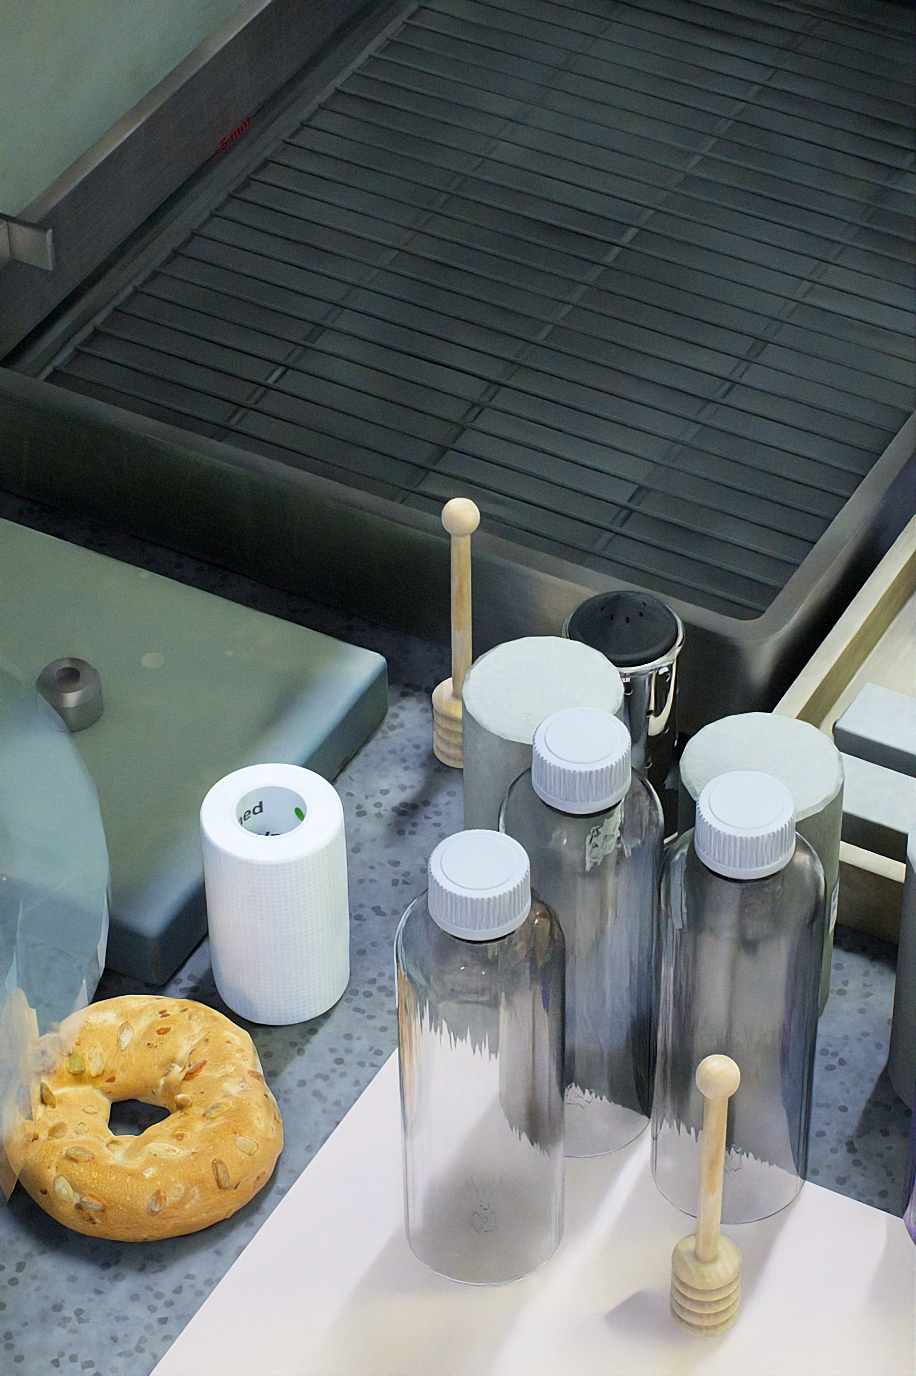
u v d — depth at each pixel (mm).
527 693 1228
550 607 1350
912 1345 1163
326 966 1252
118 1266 1191
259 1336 1169
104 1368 1163
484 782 1235
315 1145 1225
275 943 1236
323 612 1408
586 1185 1210
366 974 1278
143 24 1616
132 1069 1224
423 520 1352
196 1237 1199
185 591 1375
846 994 1269
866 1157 1219
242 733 1322
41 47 1550
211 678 1342
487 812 1243
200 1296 1182
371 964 1282
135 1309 1179
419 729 1363
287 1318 1174
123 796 1300
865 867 1270
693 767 1203
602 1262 1188
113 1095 1227
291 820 1243
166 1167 1183
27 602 1372
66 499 1442
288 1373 1159
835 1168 1216
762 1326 1169
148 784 1304
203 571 1426
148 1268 1190
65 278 1516
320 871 1222
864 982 1273
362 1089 1242
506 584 1354
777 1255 1189
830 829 1202
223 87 1580
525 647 1244
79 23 1570
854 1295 1178
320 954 1246
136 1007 1233
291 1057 1252
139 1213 1182
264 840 1218
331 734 1328
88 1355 1167
